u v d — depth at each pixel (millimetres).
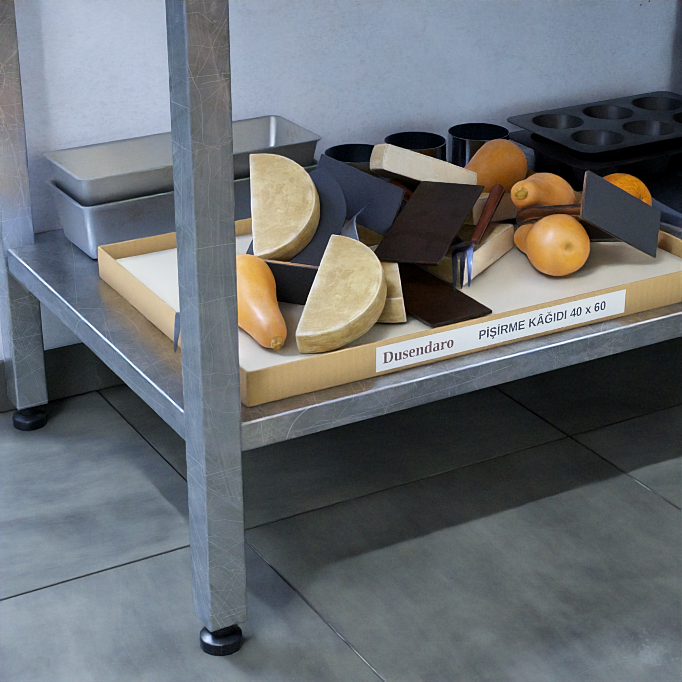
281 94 2046
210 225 1352
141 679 1497
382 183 1733
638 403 2025
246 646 1545
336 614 1595
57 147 1918
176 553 1699
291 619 1586
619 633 1564
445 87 2170
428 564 1679
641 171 2100
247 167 1865
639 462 1882
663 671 1508
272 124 1985
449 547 1710
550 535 1732
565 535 1732
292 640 1554
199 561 1497
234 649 1534
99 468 1870
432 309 1615
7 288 1875
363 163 1956
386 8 2079
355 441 1931
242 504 1476
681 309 1689
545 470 1865
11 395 1950
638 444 1923
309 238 1653
